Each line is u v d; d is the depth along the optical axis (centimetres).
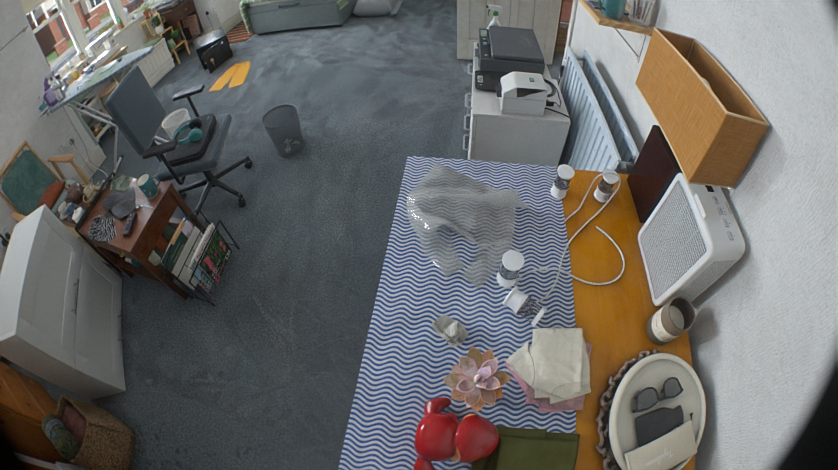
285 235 179.9
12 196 135.3
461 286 76.3
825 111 22.3
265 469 98.8
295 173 211.5
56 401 98.7
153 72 337.5
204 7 389.3
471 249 82.7
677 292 57.6
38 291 83.7
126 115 136.0
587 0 100.0
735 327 44.0
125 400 111.5
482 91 146.2
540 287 73.8
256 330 143.4
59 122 192.4
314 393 123.3
